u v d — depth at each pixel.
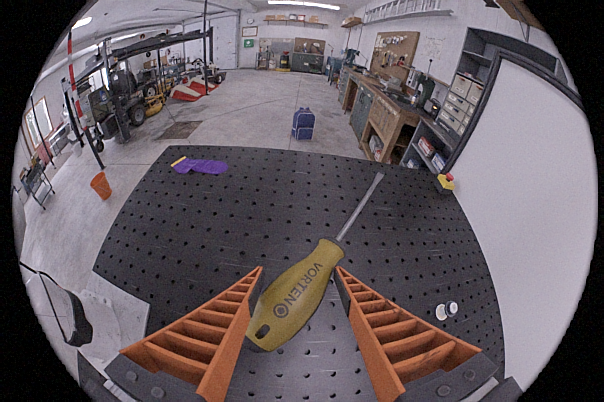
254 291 0.093
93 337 0.091
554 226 0.143
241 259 0.381
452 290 0.357
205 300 0.302
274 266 0.381
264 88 4.178
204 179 0.532
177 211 0.436
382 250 0.437
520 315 0.181
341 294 0.100
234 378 0.204
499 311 0.278
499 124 0.369
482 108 0.434
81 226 0.968
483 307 0.304
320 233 0.455
